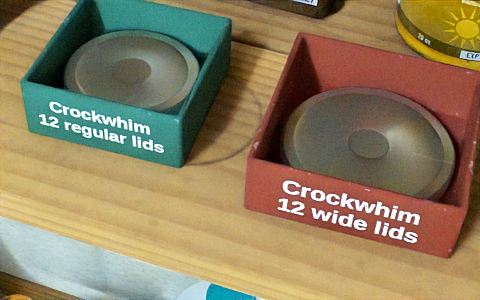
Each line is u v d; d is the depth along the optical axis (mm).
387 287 388
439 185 415
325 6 513
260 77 481
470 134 420
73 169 428
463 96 453
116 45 466
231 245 400
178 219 410
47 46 439
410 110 451
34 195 416
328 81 472
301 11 515
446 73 446
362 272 393
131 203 415
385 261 398
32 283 1064
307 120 442
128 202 415
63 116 428
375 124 442
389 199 383
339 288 387
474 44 471
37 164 429
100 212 410
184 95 440
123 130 423
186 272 407
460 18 462
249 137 449
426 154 430
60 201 414
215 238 403
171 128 412
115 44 467
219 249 399
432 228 388
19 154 433
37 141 440
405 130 441
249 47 499
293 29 512
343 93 456
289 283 388
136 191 420
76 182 422
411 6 484
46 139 441
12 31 499
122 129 422
